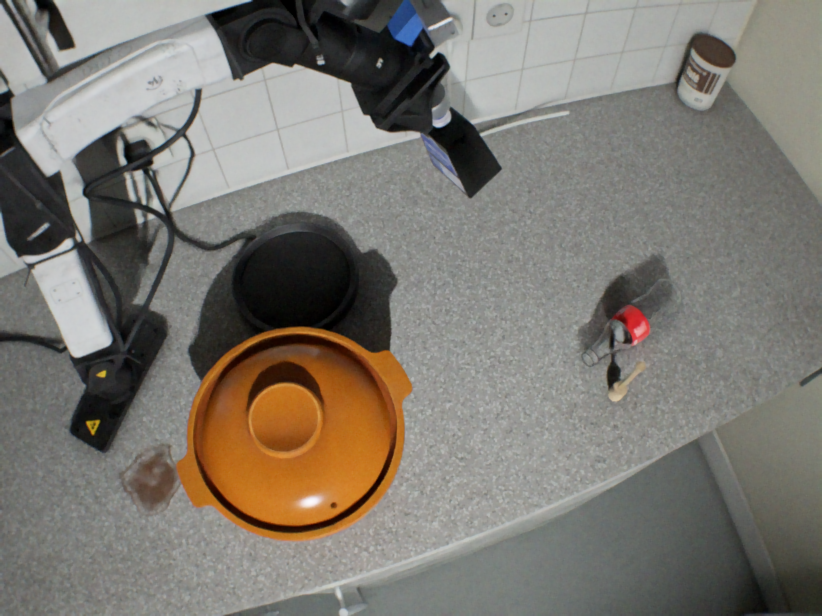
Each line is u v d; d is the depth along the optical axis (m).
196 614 0.636
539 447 0.740
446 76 0.874
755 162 0.969
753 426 1.365
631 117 1.005
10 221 0.411
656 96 1.035
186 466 0.592
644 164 0.955
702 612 1.410
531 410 0.763
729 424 1.476
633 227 0.895
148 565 0.661
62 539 0.667
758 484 1.386
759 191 0.937
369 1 0.470
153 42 0.407
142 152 0.739
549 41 0.873
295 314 0.806
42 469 0.710
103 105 0.410
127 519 0.687
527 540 1.530
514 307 0.830
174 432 0.744
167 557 0.667
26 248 0.443
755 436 1.364
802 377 0.779
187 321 0.818
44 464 0.713
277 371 0.620
